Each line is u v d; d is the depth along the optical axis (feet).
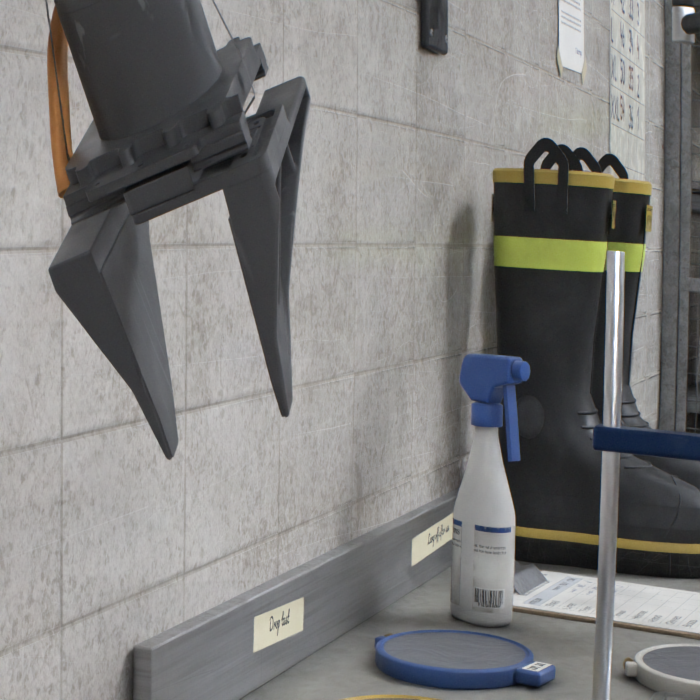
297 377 5.513
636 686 5.240
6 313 3.859
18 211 3.872
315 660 5.535
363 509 6.198
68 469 4.173
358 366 6.049
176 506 4.746
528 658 5.336
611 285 4.395
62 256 2.224
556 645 5.754
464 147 7.152
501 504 5.933
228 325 4.985
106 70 2.158
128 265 2.287
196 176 2.136
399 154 6.334
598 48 9.708
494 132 7.575
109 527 4.391
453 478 7.263
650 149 11.538
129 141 2.170
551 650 5.686
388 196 6.242
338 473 5.926
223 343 4.962
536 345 7.011
